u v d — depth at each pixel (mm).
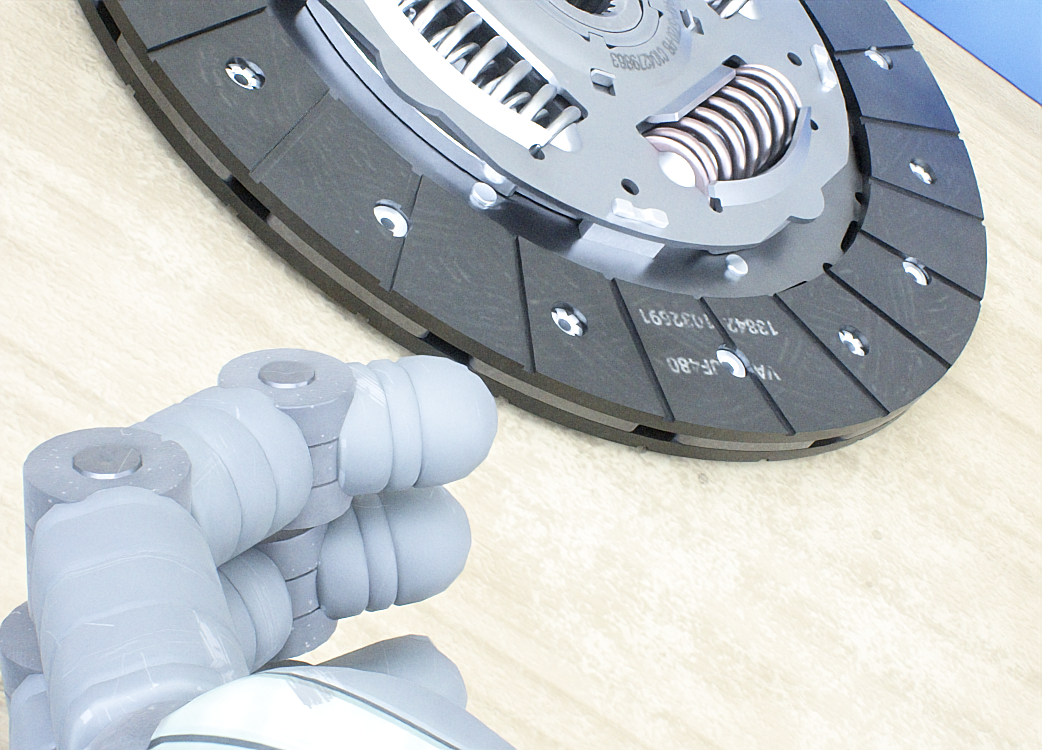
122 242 455
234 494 261
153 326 445
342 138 488
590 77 546
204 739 197
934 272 587
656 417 487
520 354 474
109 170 466
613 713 445
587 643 454
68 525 241
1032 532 563
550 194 506
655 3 580
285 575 291
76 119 470
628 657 457
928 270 586
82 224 452
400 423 280
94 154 467
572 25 552
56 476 250
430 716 198
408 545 297
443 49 518
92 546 236
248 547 269
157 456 256
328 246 465
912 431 562
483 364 474
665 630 468
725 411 500
